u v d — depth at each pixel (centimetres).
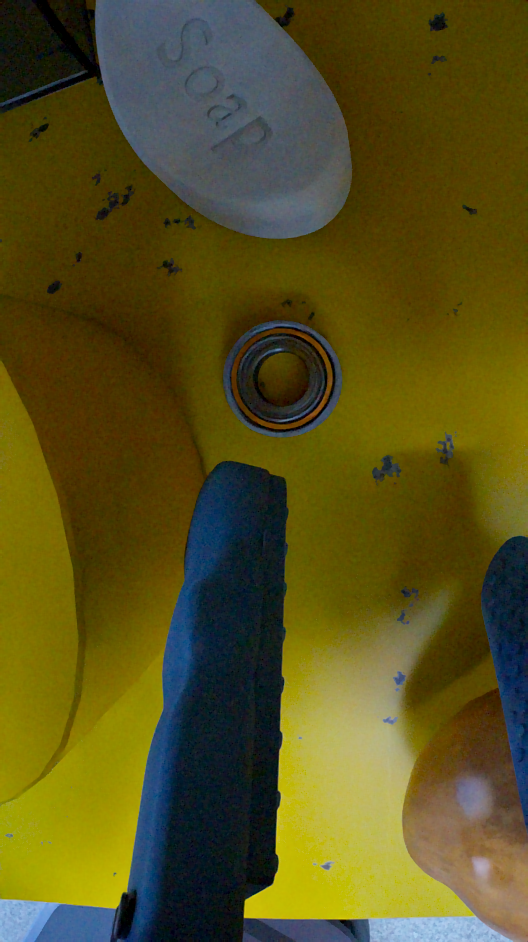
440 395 14.8
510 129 13.3
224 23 11.9
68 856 19.5
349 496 15.6
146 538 11.9
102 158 15.6
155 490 12.7
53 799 19.1
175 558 13.7
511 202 13.7
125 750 18.0
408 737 16.1
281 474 15.8
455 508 15.1
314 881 17.4
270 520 9.3
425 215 14.2
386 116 14.0
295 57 11.8
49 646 9.3
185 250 15.5
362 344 15.0
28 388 9.0
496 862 10.4
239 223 13.1
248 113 12.2
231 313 15.5
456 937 72.8
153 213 15.6
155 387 15.1
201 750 5.9
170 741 6.0
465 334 14.5
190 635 7.2
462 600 15.3
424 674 15.8
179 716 6.2
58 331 11.9
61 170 15.9
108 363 13.1
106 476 10.5
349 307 14.9
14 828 19.8
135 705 17.6
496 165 13.6
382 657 15.9
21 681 9.5
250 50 12.0
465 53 13.2
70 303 16.4
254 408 15.0
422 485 15.2
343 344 15.1
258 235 13.9
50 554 9.0
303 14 13.9
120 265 16.0
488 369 14.5
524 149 13.3
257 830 5.4
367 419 15.2
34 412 8.9
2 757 10.0
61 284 16.4
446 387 14.7
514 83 13.1
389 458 15.3
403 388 15.0
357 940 63.7
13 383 8.8
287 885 17.7
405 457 15.2
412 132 13.9
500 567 11.8
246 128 12.4
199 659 7.0
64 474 9.1
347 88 14.0
